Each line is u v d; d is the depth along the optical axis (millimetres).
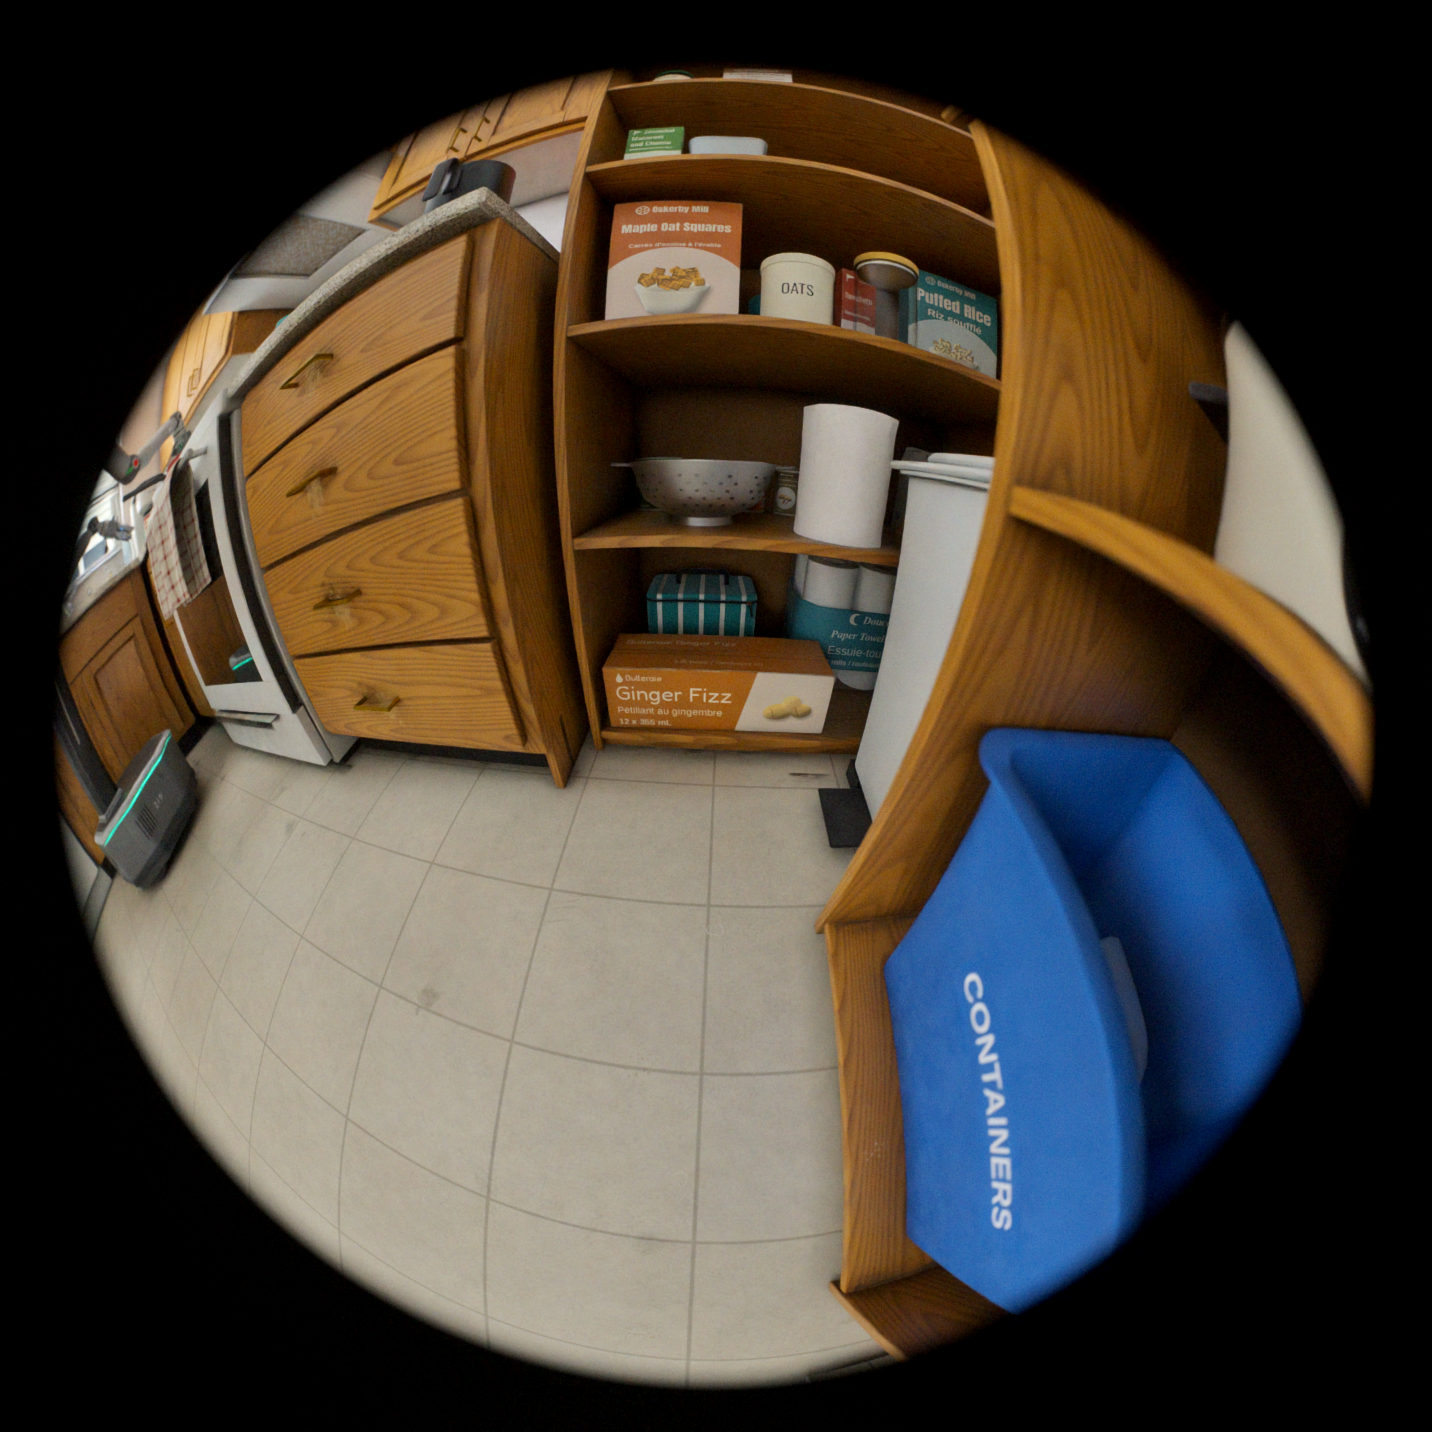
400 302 132
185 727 479
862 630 752
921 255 244
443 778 639
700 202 182
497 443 311
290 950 282
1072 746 208
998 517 147
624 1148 227
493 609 419
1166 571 57
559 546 541
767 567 924
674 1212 164
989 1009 164
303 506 267
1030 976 136
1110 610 164
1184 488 86
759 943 446
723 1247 124
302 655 440
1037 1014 119
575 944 429
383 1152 119
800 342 338
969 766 257
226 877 302
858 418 381
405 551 341
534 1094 263
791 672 643
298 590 346
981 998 176
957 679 211
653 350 396
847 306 398
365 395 201
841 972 372
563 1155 207
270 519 258
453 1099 226
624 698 675
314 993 252
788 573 931
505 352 253
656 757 720
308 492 257
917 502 370
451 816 570
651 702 680
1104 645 181
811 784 677
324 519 289
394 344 170
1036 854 140
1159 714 213
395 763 656
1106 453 102
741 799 646
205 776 471
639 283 290
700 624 819
